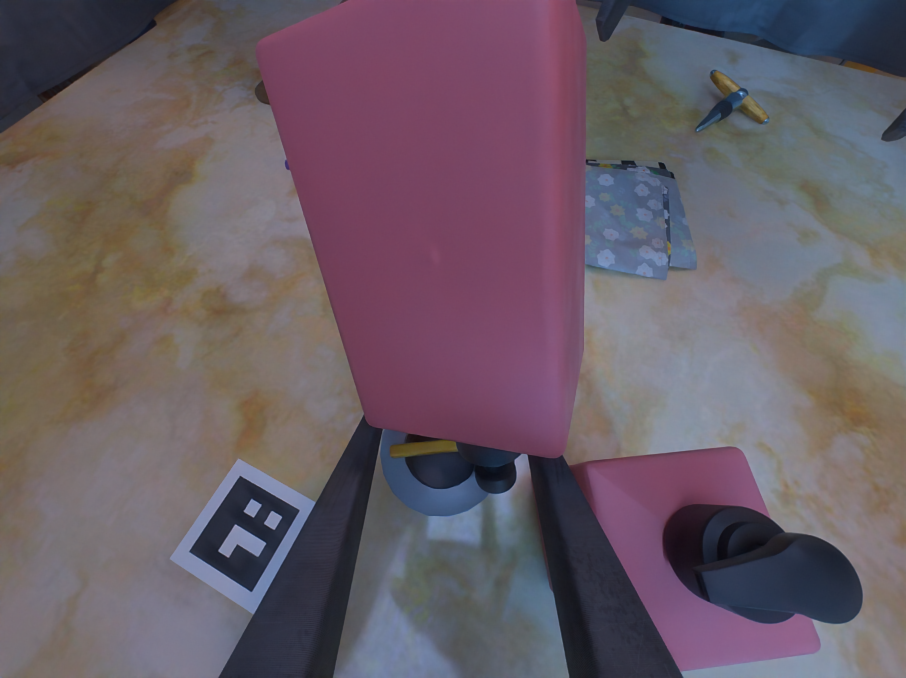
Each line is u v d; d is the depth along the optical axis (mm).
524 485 272
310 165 98
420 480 246
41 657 229
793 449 284
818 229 377
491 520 262
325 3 559
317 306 336
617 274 352
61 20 451
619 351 318
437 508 220
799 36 495
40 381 305
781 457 281
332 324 328
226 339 321
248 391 302
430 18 72
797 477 275
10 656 229
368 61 80
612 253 348
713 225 378
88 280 347
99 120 443
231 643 232
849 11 462
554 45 68
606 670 80
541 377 99
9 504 265
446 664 228
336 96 86
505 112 74
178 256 359
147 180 402
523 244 85
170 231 372
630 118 449
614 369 311
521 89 71
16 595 242
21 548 254
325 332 325
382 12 75
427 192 88
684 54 507
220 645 232
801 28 489
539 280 87
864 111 457
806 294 343
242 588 244
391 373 121
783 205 390
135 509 264
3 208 384
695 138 434
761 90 474
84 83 474
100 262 355
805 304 339
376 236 99
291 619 86
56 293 340
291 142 97
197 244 365
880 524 262
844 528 261
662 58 502
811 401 300
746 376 309
